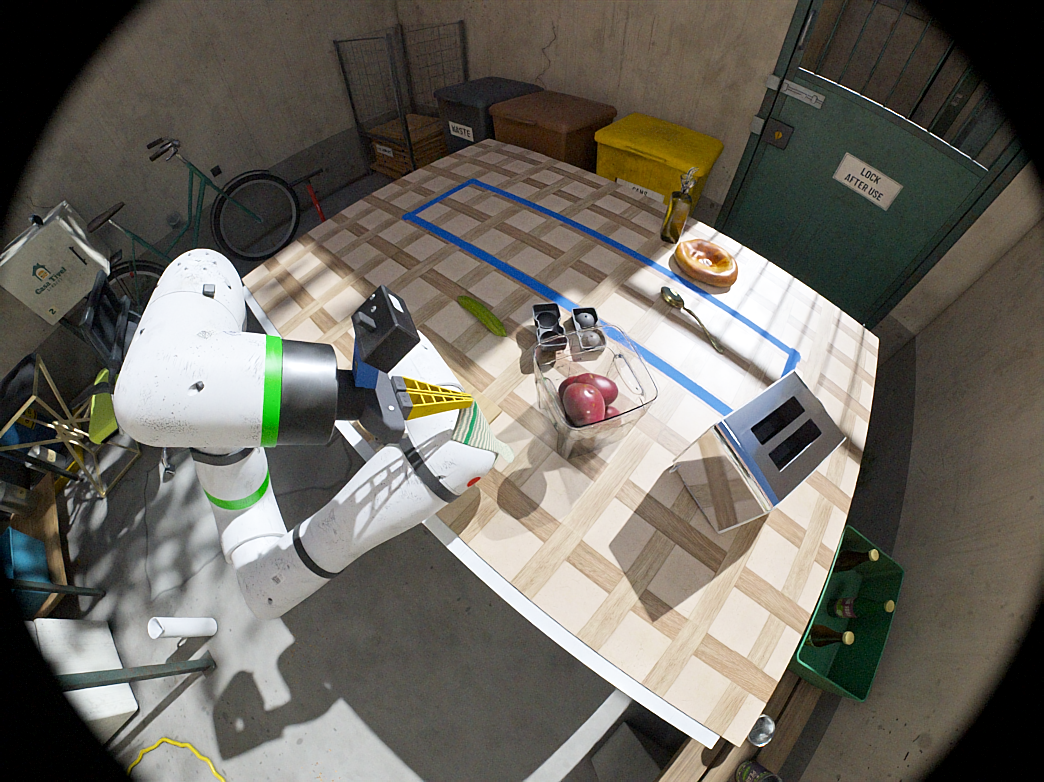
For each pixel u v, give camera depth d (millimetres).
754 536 627
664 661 517
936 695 368
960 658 372
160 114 1246
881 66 2626
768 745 579
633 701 999
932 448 834
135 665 875
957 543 552
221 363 218
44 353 1286
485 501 674
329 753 850
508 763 884
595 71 1557
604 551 626
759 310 944
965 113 1295
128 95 1036
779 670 484
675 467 691
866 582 749
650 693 490
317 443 302
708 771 566
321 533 445
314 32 1612
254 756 792
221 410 218
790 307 959
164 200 1580
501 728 955
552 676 1058
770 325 915
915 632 521
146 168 1366
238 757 777
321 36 1667
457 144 1941
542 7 1395
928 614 518
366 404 329
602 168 1417
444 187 1257
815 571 577
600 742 923
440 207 1179
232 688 922
